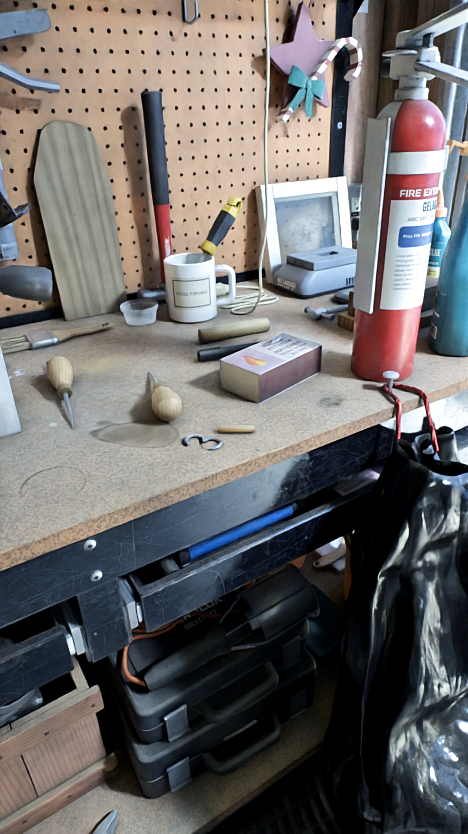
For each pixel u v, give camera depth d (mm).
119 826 801
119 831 795
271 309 927
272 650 867
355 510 675
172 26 837
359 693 694
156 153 855
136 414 612
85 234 871
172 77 866
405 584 608
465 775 626
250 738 890
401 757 606
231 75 915
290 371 649
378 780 639
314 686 924
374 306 625
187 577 561
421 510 573
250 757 835
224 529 561
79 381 692
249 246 1068
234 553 587
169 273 845
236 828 856
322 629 1088
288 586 846
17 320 886
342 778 697
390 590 614
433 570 613
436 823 600
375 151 552
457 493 576
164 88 867
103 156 859
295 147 1034
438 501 574
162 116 840
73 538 452
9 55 743
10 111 770
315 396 638
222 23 874
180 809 818
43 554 455
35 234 852
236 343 793
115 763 850
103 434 575
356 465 638
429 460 670
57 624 518
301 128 1024
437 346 732
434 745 638
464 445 761
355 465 637
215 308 889
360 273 619
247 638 866
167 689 794
